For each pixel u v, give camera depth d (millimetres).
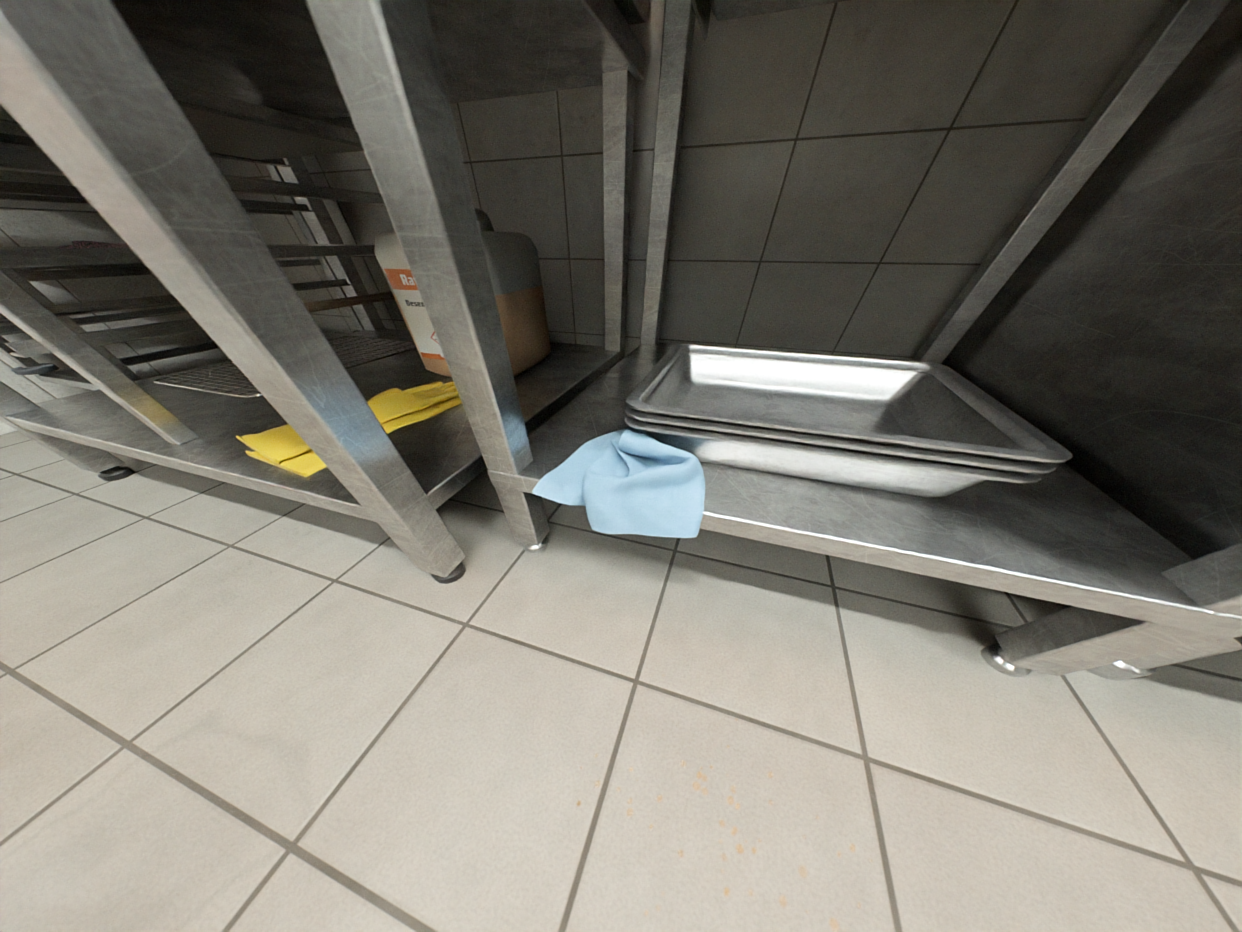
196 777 283
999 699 331
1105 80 430
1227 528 264
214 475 407
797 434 289
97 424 491
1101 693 335
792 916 225
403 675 350
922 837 254
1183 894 232
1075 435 394
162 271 174
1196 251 333
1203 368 304
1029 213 483
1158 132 401
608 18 398
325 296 1068
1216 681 344
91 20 126
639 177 634
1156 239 370
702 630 390
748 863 244
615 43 427
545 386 617
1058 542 275
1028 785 279
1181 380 316
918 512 305
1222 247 315
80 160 141
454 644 376
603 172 583
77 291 824
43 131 136
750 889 234
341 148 591
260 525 534
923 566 270
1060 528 288
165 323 416
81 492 605
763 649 371
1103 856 246
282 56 455
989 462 253
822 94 503
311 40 419
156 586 440
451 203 196
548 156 652
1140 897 231
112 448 458
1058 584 243
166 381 606
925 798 272
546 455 387
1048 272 495
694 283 732
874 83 483
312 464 397
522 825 260
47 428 487
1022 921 223
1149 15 394
